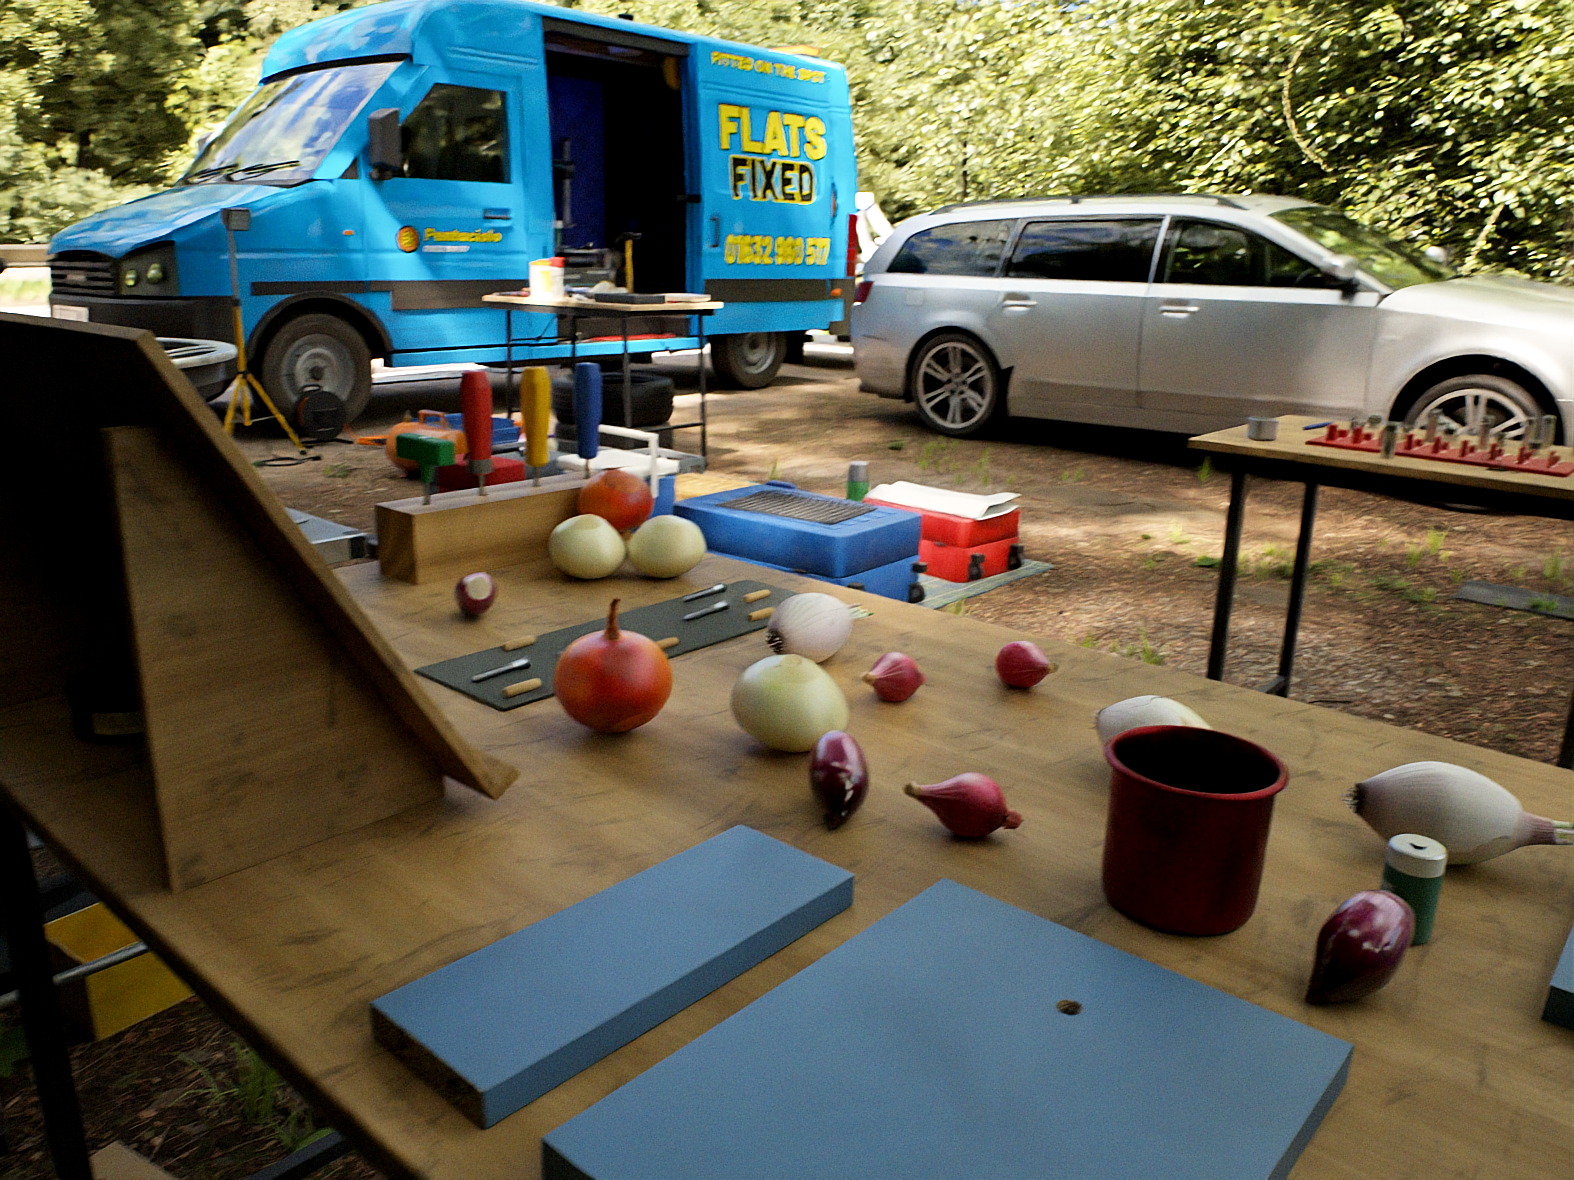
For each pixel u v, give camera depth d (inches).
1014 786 29.28
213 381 59.35
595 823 26.86
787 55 356.59
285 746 24.55
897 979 20.14
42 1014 37.76
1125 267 301.83
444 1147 16.98
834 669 37.17
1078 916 23.53
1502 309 207.15
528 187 292.68
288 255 250.70
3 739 30.23
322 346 264.68
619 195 405.32
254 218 243.82
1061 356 261.31
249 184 261.50
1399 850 22.42
